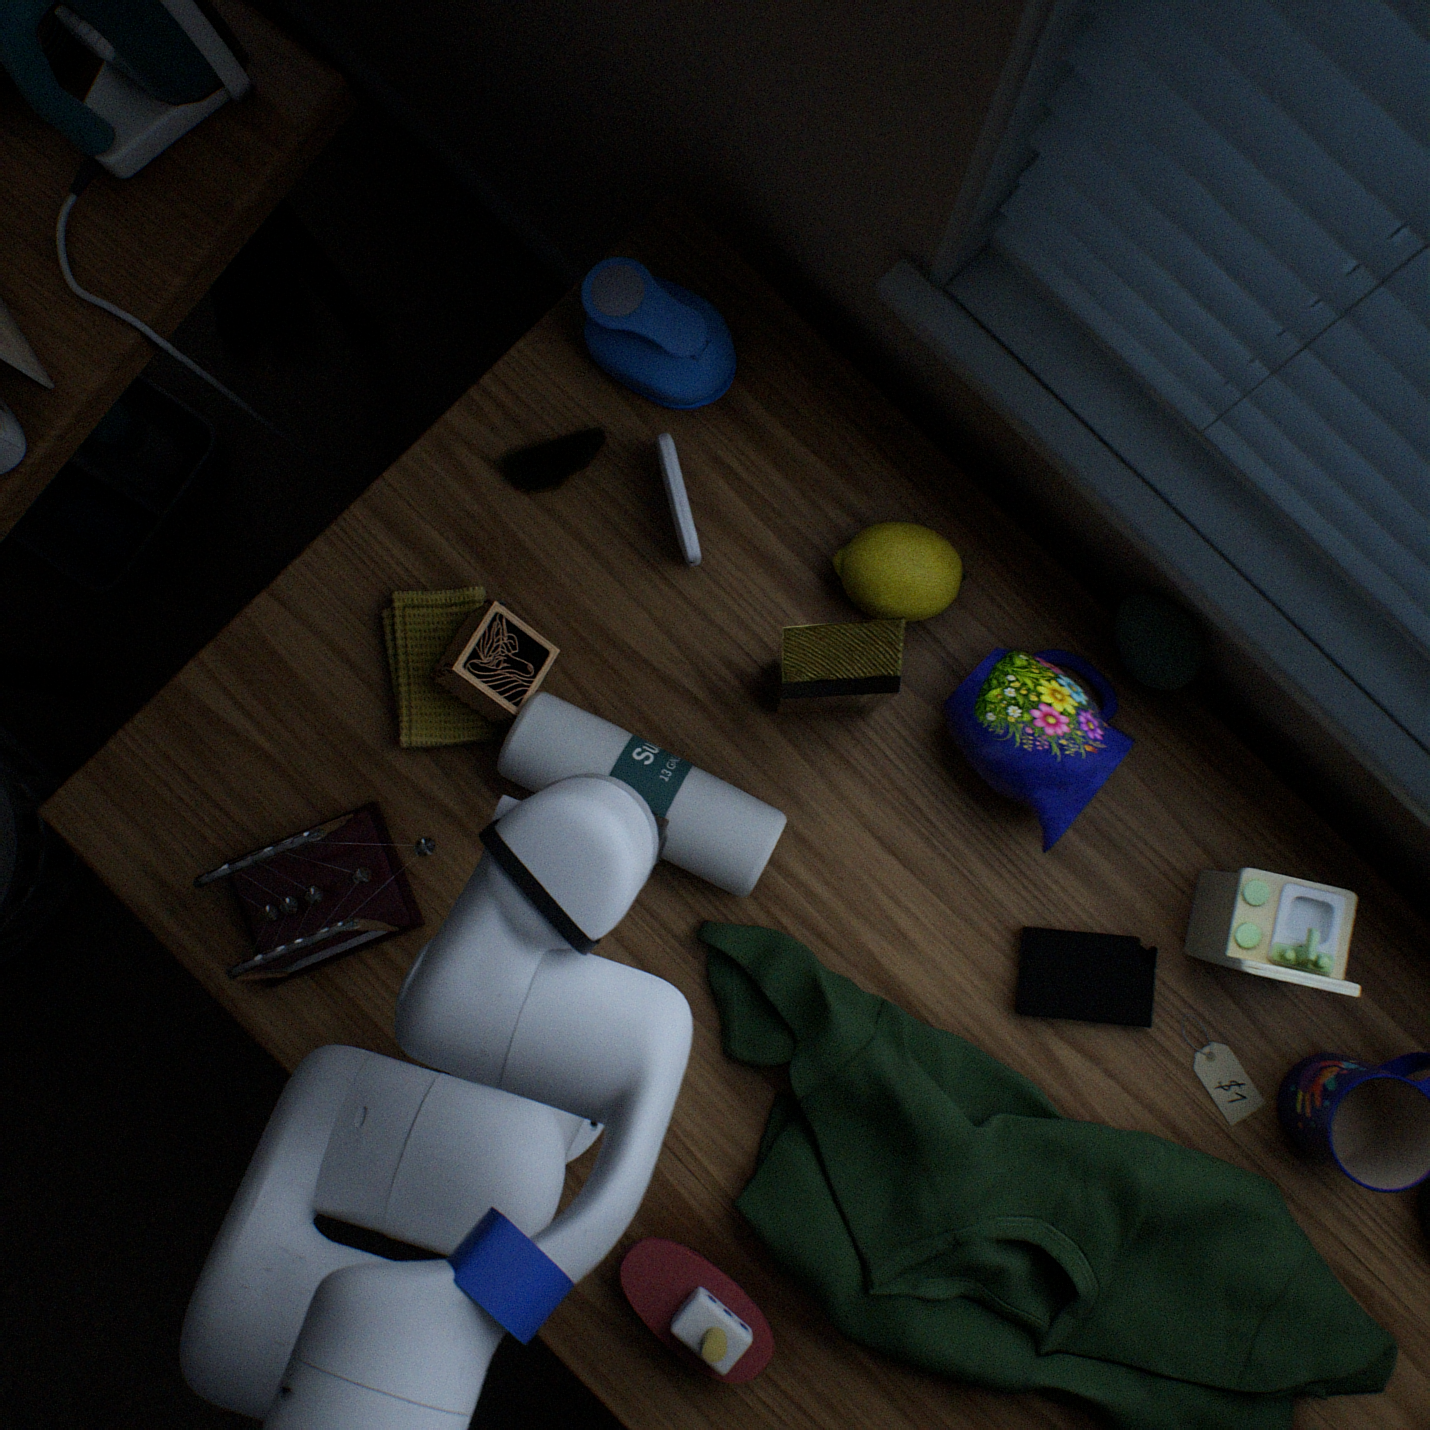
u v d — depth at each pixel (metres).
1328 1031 1.121
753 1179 1.098
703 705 1.147
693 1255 1.082
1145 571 1.110
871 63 0.818
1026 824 1.136
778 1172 1.093
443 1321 0.624
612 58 1.147
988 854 1.135
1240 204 0.688
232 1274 0.769
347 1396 0.607
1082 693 1.065
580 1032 0.677
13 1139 1.883
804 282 1.207
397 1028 0.696
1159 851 1.133
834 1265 1.060
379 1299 0.623
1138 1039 1.123
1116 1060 1.122
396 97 1.891
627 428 1.164
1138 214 0.775
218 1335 0.758
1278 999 1.124
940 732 1.143
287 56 1.212
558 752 1.073
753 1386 1.109
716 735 1.145
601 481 1.161
